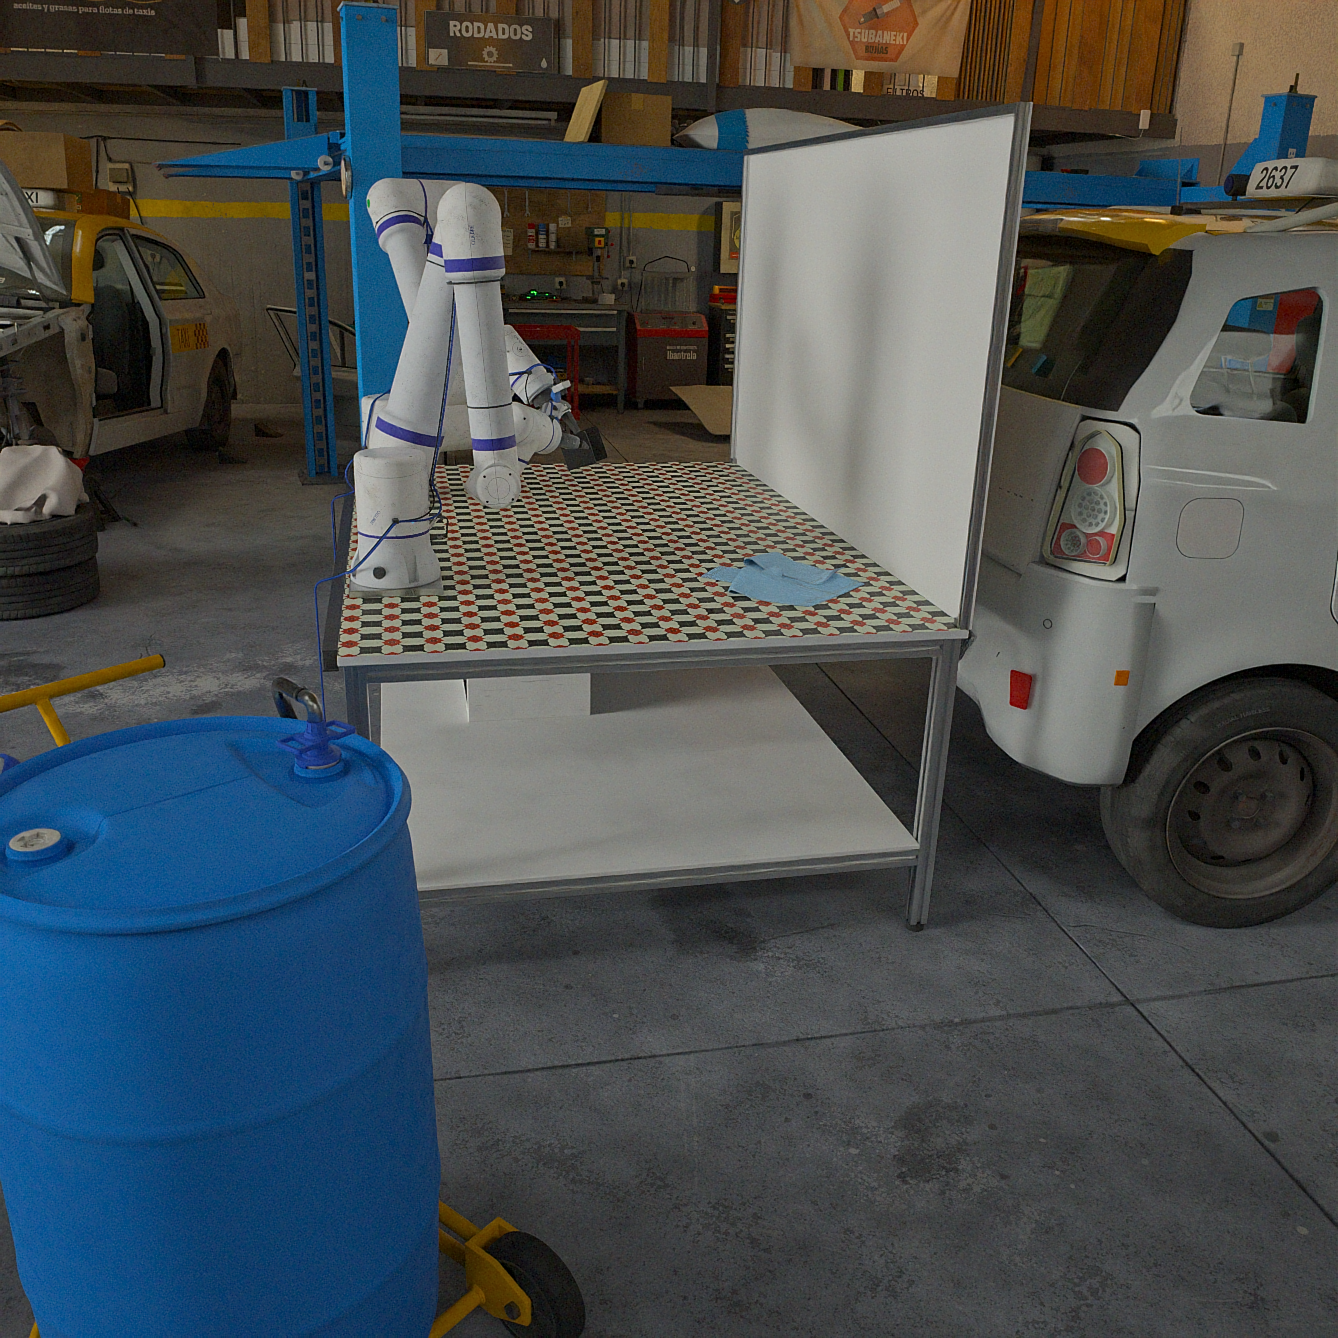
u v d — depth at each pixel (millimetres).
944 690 2637
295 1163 1306
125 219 6981
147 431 6817
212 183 9576
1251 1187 2087
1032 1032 2488
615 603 2672
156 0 7286
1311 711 2678
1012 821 3386
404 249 3218
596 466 4148
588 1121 2202
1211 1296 1864
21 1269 1408
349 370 7549
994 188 2370
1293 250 2529
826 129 5228
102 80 7437
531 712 3366
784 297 3675
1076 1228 1992
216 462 7823
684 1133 2181
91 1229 1278
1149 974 2696
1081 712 2665
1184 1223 2006
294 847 1287
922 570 2794
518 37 7846
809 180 3406
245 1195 1285
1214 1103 2293
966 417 2540
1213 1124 2237
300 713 3951
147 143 9379
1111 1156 2153
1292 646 2623
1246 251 2521
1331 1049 2456
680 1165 2105
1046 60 8674
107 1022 1188
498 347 2608
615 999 2554
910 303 2785
